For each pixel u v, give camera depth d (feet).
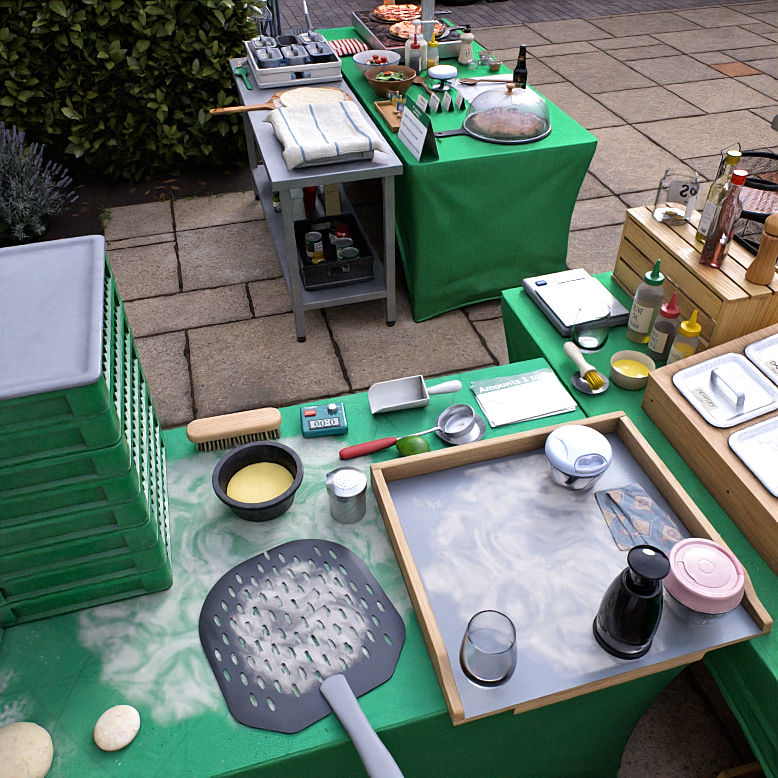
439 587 4.113
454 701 3.546
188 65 12.593
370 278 9.891
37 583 3.861
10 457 3.285
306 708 3.630
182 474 4.856
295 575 4.225
